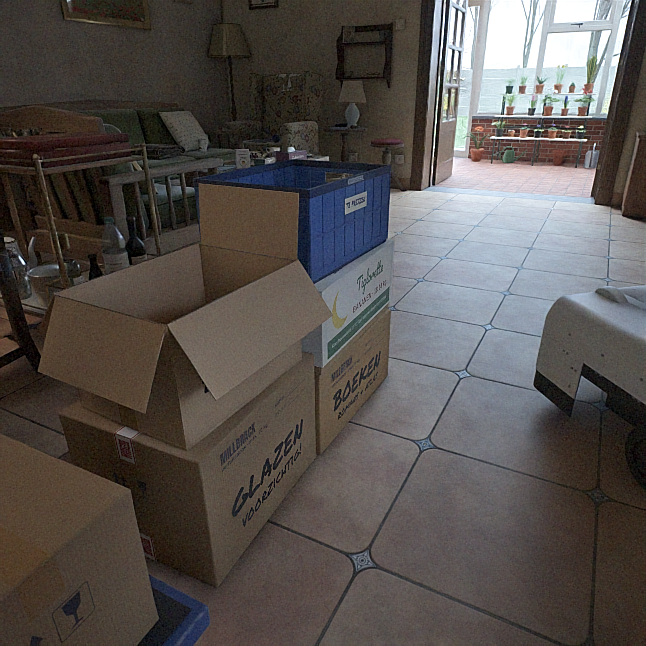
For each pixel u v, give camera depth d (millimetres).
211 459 936
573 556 1108
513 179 5816
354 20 4886
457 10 5051
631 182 3939
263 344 956
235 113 5588
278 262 1164
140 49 4653
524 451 1431
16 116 2281
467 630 958
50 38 3908
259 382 1096
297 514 1224
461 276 2786
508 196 4877
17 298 1712
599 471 1356
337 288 1282
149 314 1173
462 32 5379
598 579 1055
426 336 2107
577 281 2698
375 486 1309
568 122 6849
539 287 2621
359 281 1410
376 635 950
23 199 2569
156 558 1103
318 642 941
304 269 1137
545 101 6735
